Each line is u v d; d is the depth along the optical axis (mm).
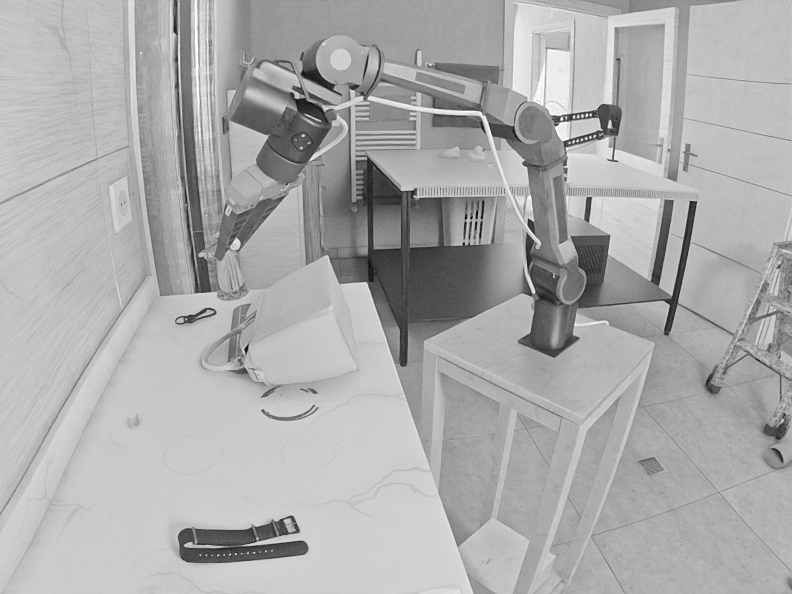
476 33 3301
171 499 522
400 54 3290
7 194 470
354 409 702
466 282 2803
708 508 1472
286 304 757
